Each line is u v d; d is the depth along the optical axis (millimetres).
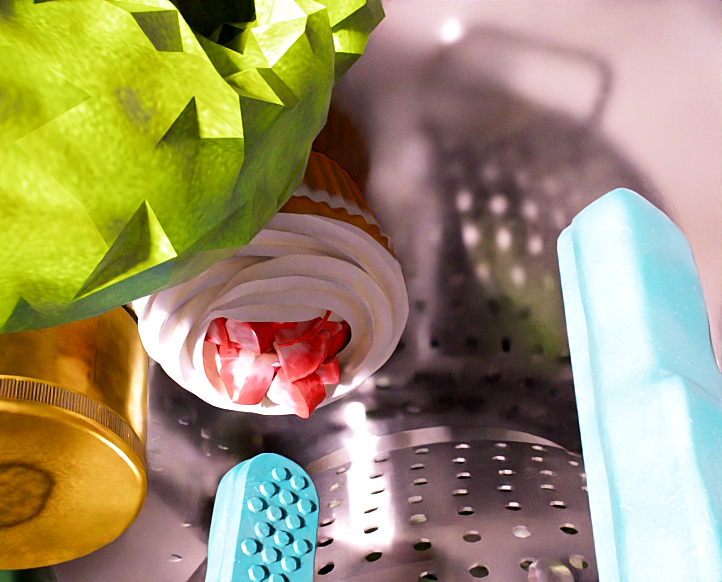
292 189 147
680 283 130
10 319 92
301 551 180
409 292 300
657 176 279
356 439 348
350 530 274
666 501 101
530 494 279
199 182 91
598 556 106
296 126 108
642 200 138
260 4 114
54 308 93
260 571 172
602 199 136
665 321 122
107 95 82
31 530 275
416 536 262
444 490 285
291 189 147
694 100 262
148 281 96
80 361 259
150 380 314
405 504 280
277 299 222
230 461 349
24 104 78
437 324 312
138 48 86
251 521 177
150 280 96
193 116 89
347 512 286
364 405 336
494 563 249
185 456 344
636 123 266
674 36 248
